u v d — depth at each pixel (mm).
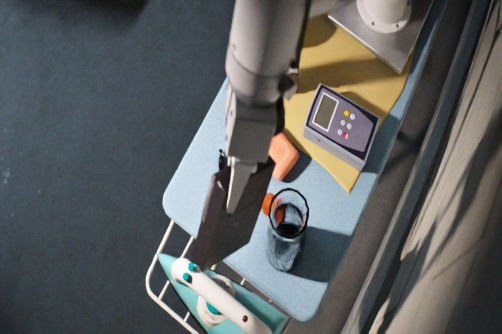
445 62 1971
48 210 2160
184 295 1047
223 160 1129
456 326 443
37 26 2427
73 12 2405
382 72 1117
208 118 1176
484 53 1029
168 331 1924
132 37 2303
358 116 1054
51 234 2128
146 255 2023
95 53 2319
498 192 499
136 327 1953
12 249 2145
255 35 574
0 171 2257
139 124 2181
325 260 1036
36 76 2351
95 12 2380
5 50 2428
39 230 2143
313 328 1814
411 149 1910
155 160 2123
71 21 2394
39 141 2257
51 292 2059
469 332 395
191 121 2137
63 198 2160
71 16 2401
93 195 2137
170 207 1138
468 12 2004
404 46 1104
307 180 1090
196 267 977
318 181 1085
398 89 1098
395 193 1879
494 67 825
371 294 1371
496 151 574
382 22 1116
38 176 2212
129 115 2202
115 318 1979
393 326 796
